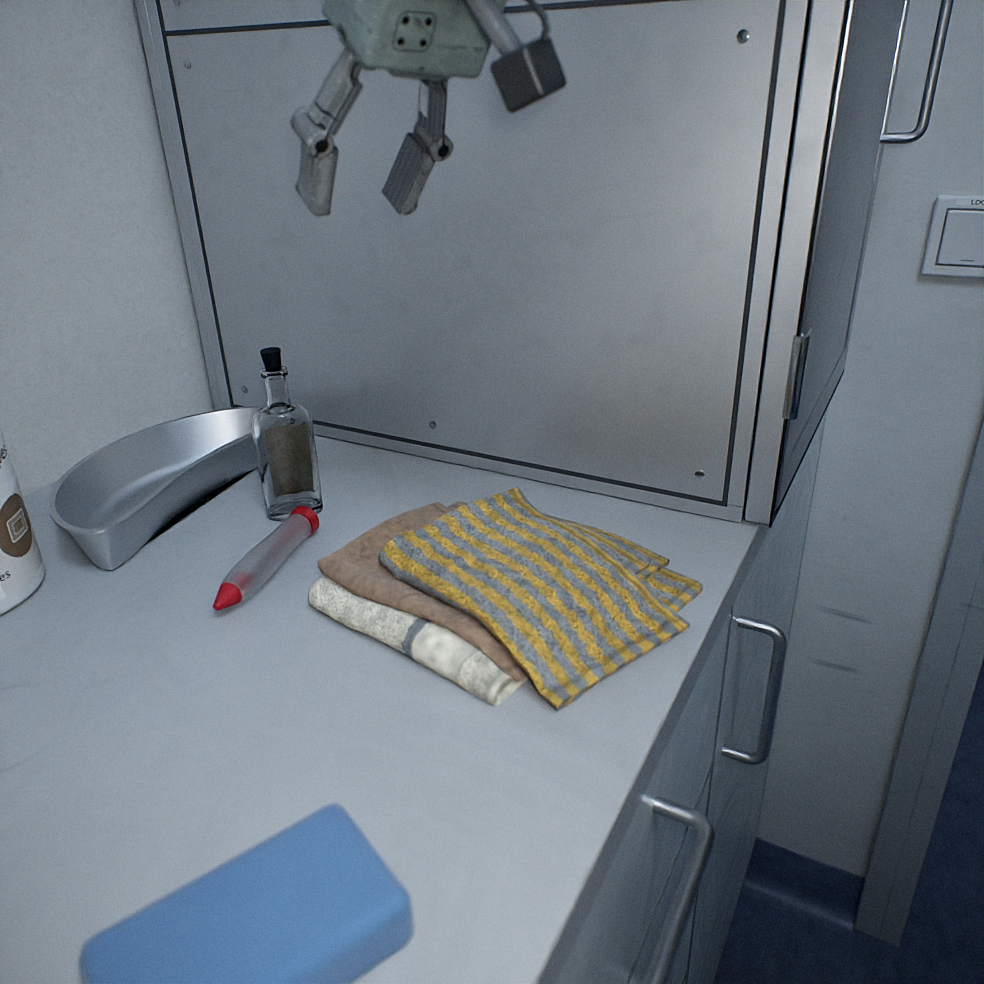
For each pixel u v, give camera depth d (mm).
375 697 460
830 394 820
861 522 1029
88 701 464
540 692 443
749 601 700
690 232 555
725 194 534
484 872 357
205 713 452
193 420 747
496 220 620
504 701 454
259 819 386
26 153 656
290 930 305
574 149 570
